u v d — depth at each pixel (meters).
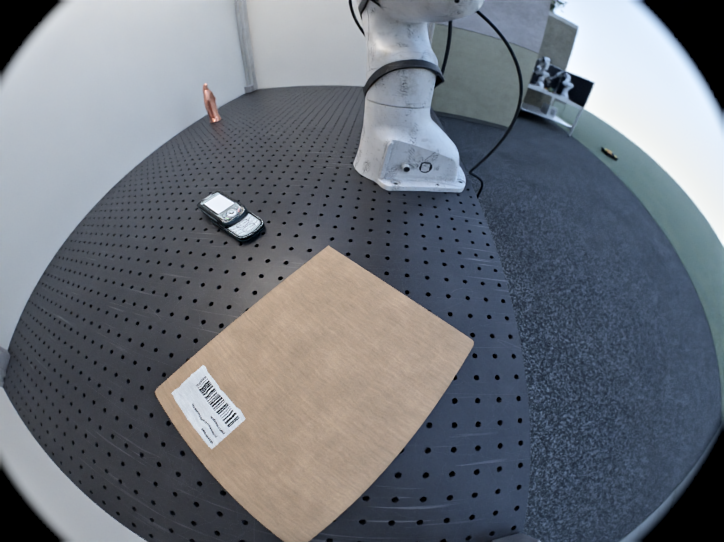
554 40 2.732
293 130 0.572
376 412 0.194
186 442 0.163
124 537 0.064
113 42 0.240
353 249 0.315
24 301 0.221
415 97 0.292
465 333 0.245
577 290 1.214
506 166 2.156
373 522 0.133
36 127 0.168
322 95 0.832
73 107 0.243
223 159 0.480
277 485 0.150
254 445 0.171
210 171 0.448
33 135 0.169
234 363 0.217
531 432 0.755
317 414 0.192
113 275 0.280
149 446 0.155
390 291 0.273
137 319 0.241
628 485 0.394
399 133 0.339
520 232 1.516
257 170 0.440
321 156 0.472
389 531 0.127
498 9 1.503
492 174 2.007
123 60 0.308
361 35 0.752
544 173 2.182
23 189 0.189
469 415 0.192
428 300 0.270
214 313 0.253
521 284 1.241
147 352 0.217
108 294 0.259
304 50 0.828
